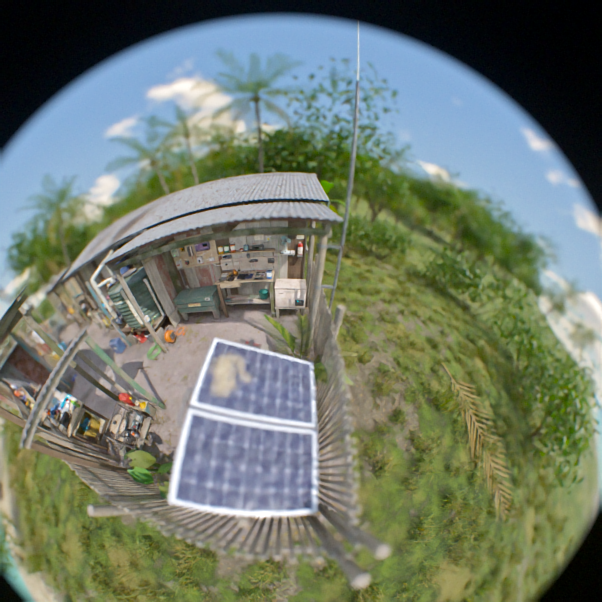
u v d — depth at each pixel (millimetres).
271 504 873
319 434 2033
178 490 731
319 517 1374
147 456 1262
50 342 797
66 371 2618
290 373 1576
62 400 1252
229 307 3791
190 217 1607
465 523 730
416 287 4874
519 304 1753
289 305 3237
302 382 1563
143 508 718
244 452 1041
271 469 1027
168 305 3016
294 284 2981
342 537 1178
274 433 1196
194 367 2713
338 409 1327
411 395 2246
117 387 1802
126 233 1914
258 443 1112
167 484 1091
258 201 1995
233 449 1027
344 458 1815
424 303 4162
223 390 1254
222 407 1175
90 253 2033
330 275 4892
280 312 3606
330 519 1026
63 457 515
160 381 2526
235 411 1194
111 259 1246
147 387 2441
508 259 8595
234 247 2595
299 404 1416
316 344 2615
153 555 765
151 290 2445
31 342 2337
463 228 9716
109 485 783
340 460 1803
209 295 3013
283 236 2400
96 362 2822
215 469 905
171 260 2781
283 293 3018
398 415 2100
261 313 3594
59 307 3574
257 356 1558
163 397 2337
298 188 1921
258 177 2351
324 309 1992
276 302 3193
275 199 1787
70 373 2576
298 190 1879
